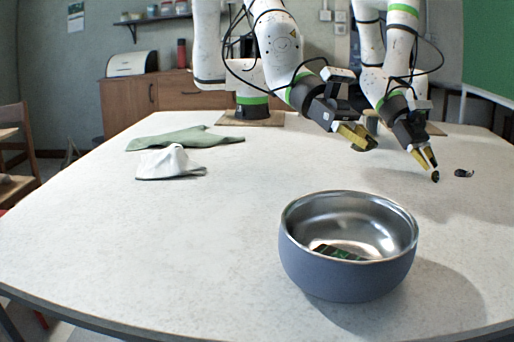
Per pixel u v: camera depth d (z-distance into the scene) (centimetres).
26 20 253.7
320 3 232.0
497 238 51.6
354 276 35.8
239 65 127.8
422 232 56.8
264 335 36.7
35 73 277.2
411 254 37.9
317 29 240.9
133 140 108.5
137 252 52.5
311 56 250.2
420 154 80.9
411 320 36.7
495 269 43.1
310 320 38.9
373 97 91.1
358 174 84.1
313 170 86.8
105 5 246.1
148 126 133.6
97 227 59.3
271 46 72.1
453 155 99.3
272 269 49.3
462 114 257.3
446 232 56.0
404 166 89.4
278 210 66.9
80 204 68.0
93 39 259.7
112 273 46.7
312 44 246.2
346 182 79.4
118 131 243.9
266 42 71.9
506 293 36.9
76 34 258.5
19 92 287.4
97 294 41.7
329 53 247.4
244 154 98.8
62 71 274.3
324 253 49.0
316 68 253.5
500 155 100.7
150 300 41.9
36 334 100.2
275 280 46.8
